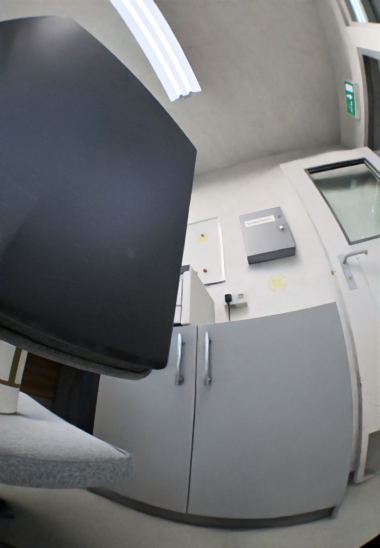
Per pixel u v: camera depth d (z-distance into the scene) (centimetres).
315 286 99.7
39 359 111.2
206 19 85.4
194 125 167.1
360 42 43.1
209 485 35.8
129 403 62.4
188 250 152.7
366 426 37.8
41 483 7.1
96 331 13.4
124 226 18.2
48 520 14.7
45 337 12.6
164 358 18.0
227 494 31.9
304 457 31.4
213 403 53.1
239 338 62.4
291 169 132.8
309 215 107.0
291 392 45.6
